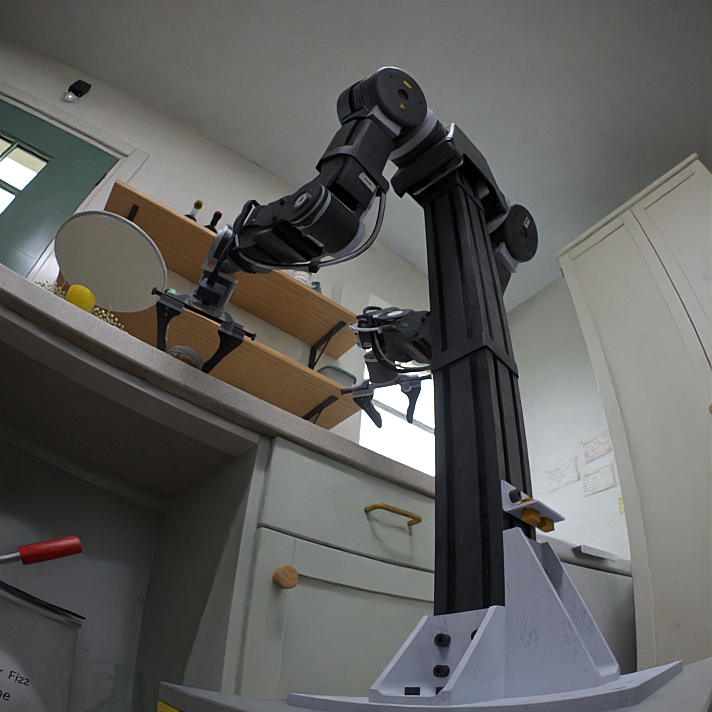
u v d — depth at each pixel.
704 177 1.297
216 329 1.209
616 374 1.402
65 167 1.314
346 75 1.667
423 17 1.433
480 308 0.450
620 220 1.619
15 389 0.701
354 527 0.731
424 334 0.709
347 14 1.443
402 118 0.574
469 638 0.276
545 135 1.793
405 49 1.557
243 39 1.527
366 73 1.656
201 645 0.579
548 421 2.101
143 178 1.542
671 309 1.290
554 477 1.929
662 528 1.038
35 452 0.876
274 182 2.044
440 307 0.506
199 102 1.759
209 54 1.573
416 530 0.811
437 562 0.338
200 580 0.681
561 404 2.079
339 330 1.631
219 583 0.617
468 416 0.394
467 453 0.375
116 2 1.296
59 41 1.388
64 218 1.243
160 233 1.327
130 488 0.965
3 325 0.530
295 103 1.778
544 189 2.017
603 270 1.620
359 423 1.687
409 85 0.585
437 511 0.365
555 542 1.022
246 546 0.619
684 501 1.017
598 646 0.256
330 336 1.631
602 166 1.862
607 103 1.603
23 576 0.738
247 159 2.003
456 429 0.396
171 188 1.614
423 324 0.724
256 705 0.224
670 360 1.239
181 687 0.239
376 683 0.245
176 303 0.684
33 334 0.543
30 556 0.457
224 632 0.541
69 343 0.577
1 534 0.747
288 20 1.465
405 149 0.617
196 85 1.689
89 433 0.796
